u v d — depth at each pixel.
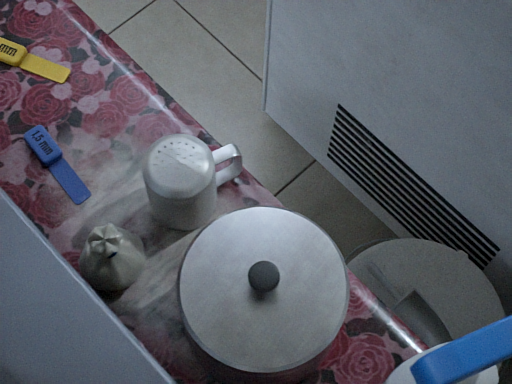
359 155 1.527
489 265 1.423
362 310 0.851
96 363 0.525
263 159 1.737
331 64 1.384
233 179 0.906
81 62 0.960
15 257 0.552
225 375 0.775
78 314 0.537
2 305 0.539
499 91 1.083
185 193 0.801
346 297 0.745
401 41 1.180
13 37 0.972
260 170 1.727
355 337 0.839
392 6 1.141
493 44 1.030
